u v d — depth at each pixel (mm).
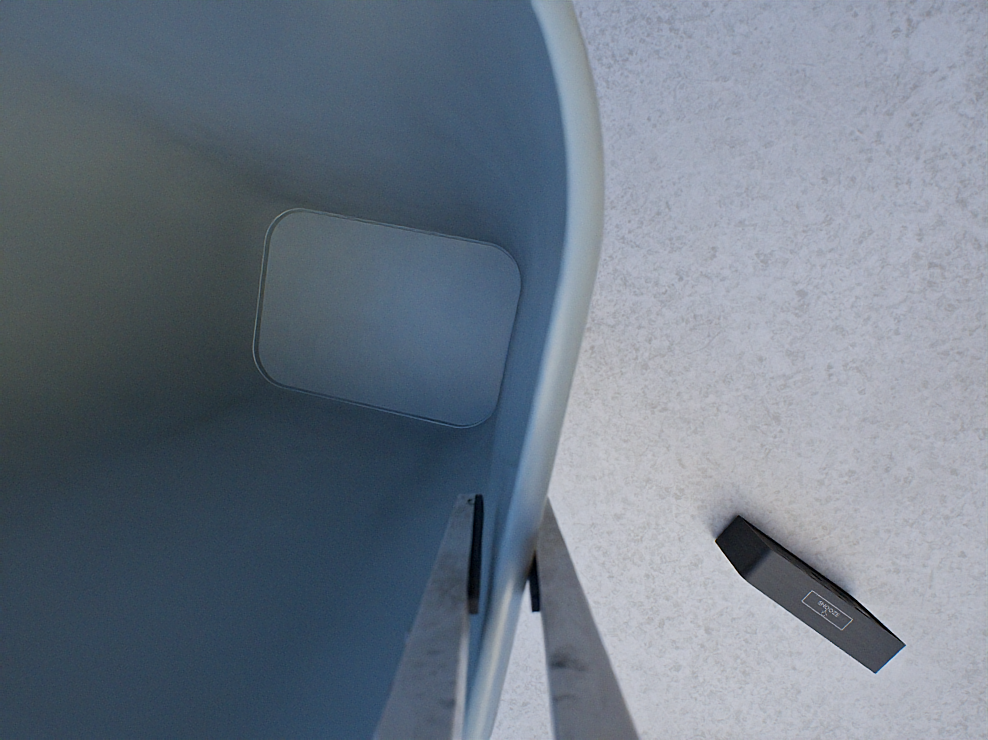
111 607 182
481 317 454
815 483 439
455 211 341
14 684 147
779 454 439
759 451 441
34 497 238
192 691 155
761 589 388
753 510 450
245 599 198
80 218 298
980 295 399
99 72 214
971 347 406
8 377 276
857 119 393
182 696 153
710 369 437
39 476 256
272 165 316
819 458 435
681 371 441
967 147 386
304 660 174
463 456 375
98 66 207
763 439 439
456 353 462
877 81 388
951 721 453
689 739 491
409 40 136
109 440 306
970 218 393
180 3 144
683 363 440
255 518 255
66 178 283
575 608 75
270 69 176
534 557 90
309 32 145
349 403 477
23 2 163
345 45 149
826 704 467
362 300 468
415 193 313
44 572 192
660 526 464
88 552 208
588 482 468
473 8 98
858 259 408
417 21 124
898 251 403
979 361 406
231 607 193
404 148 231
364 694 153
